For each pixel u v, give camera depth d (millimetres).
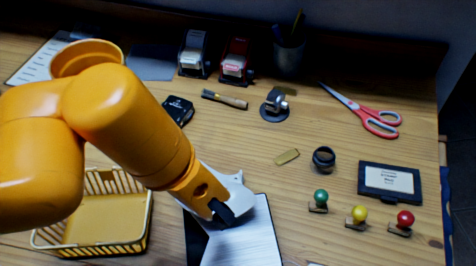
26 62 999
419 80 929
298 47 876
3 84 960
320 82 928
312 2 903
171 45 1033
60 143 362
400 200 736
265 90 927
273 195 757
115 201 756
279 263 657
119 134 361
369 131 840
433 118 860
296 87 929
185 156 444
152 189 458
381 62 952
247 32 985
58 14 1117
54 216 353
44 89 382
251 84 940
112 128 353
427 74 939
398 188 741
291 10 932
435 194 751
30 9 1135
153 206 751
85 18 1100
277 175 784
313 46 965
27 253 707
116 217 736
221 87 937
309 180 775
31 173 333
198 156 818
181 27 1030
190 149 457
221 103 906
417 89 912
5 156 343
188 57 916
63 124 376
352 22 915
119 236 714
